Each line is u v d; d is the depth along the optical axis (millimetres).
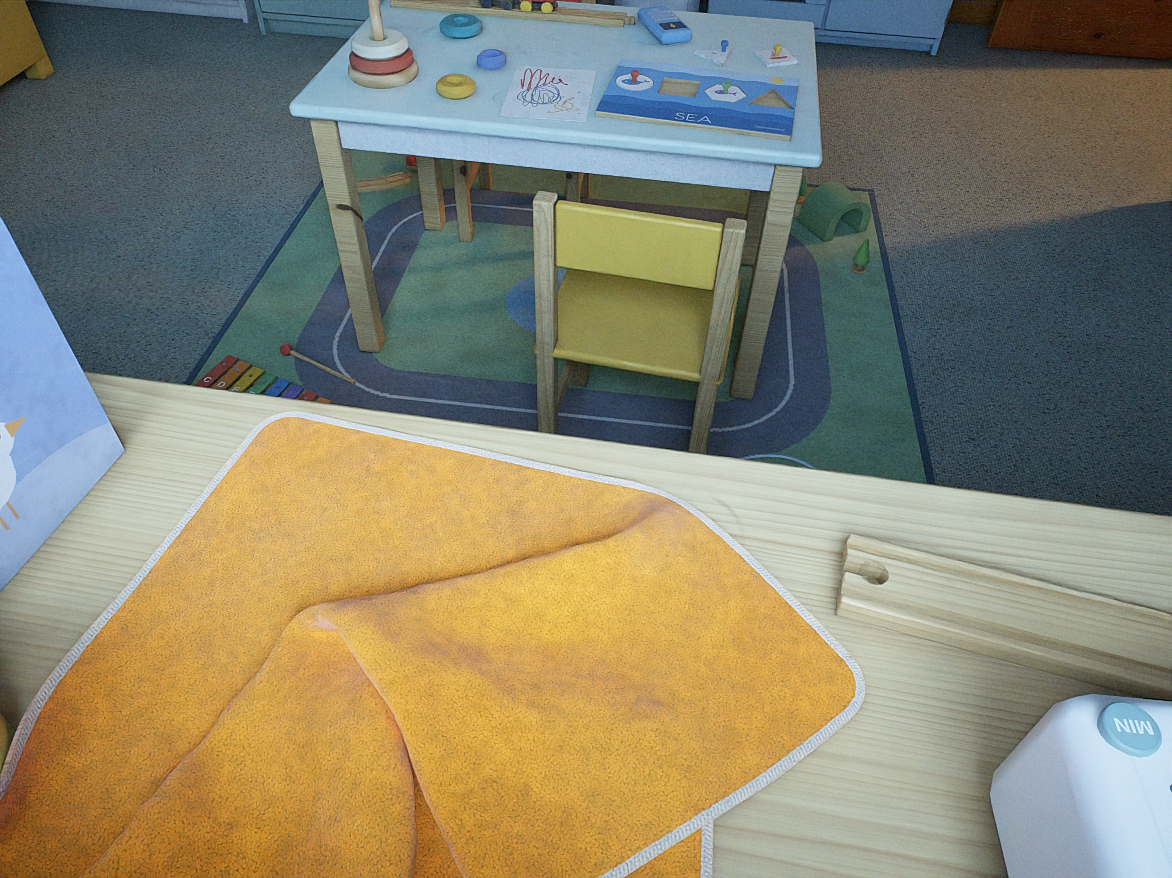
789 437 1519
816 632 375
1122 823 245
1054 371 1666
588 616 374
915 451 1502
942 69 2656
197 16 2833
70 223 1958
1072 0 2637
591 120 1271
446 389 1588
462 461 442
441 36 1480
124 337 1681
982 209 2081
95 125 2289
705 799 320
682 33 1463
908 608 377
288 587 386
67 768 326
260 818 311
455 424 463
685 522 413
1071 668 359
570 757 325
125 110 2353
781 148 1222
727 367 1648
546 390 1301
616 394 1588
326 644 358
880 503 430
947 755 340
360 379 1603
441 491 427
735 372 1542
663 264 1100
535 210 1082
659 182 2131
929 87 2562
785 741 340
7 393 365
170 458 442
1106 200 2123
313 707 330
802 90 1358
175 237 1927
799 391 1604
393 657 331
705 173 1288
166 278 1819
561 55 1434
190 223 1968
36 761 320
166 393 476
